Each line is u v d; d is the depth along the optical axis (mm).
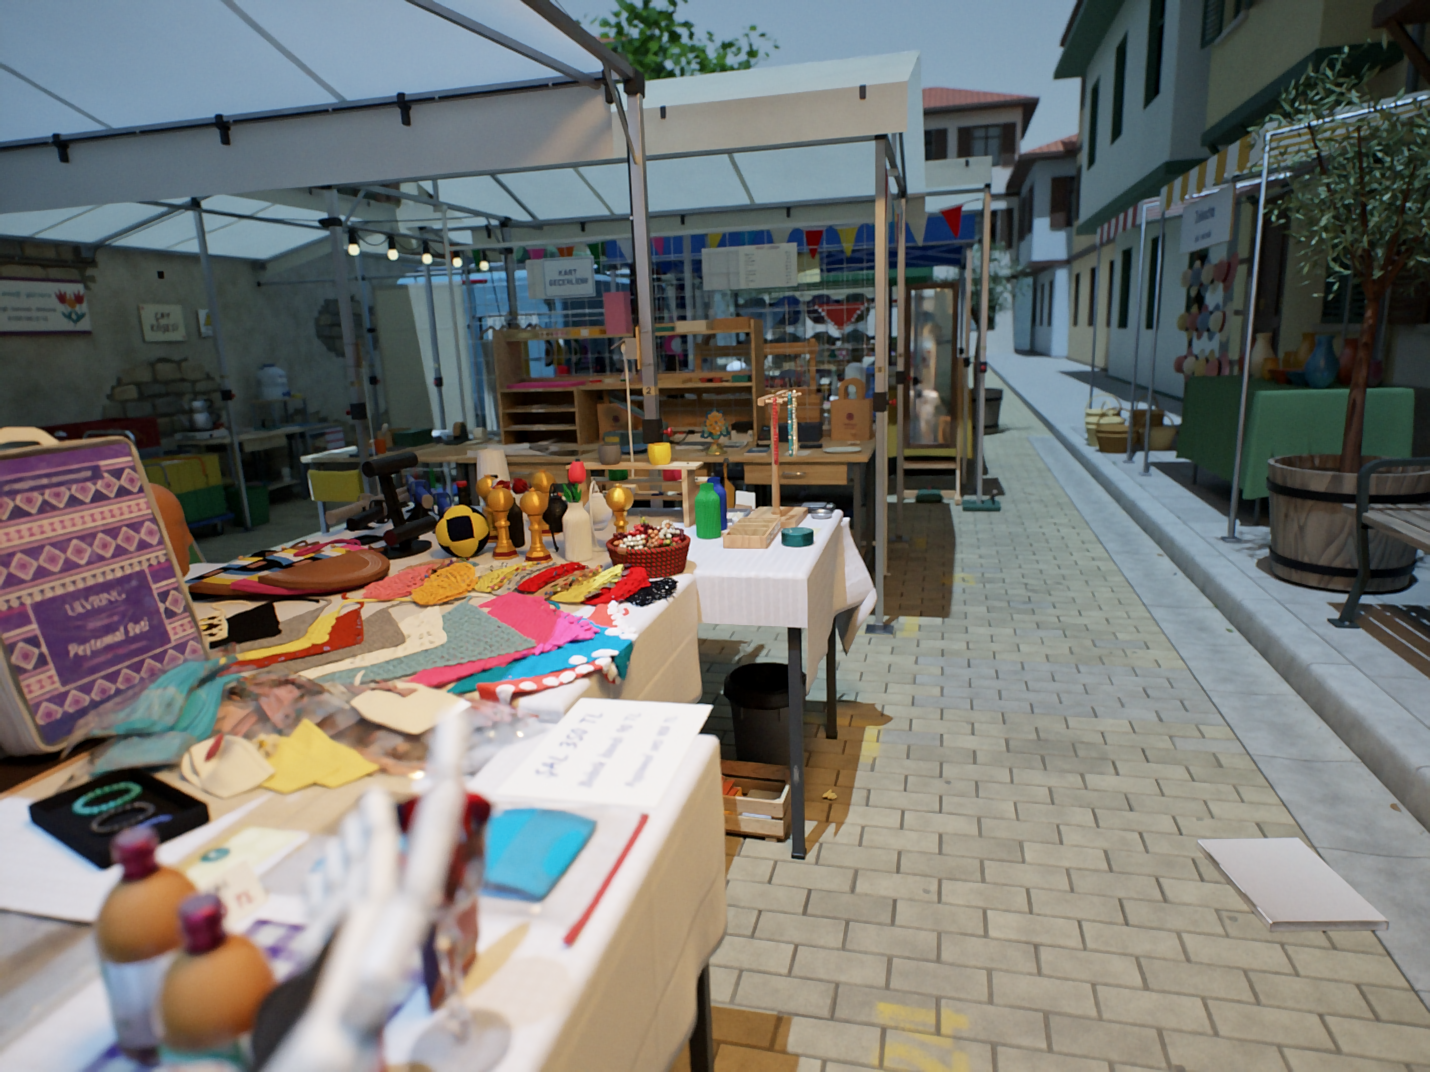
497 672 1488
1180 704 3039
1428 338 6097
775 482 2588
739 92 3373
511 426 4739
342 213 6935
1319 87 3527
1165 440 7907
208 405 7536
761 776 2487
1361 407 3740
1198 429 5913
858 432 4404
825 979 1823
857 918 2004
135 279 6826
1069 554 5023
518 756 1205
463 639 1663
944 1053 1624
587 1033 799
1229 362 7420
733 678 2746
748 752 2665
